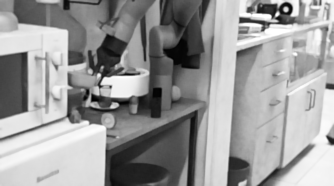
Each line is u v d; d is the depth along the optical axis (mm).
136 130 2061
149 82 2356
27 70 1578
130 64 2735
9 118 1539
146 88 2471
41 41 1608
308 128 4242
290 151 3882
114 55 1888
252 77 3190
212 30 2521
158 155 2750
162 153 2738
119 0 2703
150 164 2632
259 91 3191
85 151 1665
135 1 1837
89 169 1697
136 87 2415
